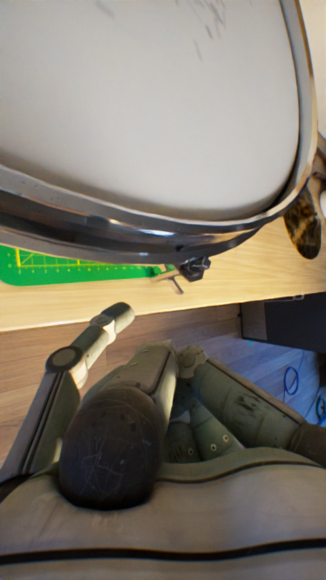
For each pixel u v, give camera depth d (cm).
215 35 10.6
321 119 64.1
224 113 10.3
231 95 10.9
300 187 12.3
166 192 7.5
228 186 9.8
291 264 45.5
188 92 8.8
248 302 163.2
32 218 5.1
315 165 62.6
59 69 5.7
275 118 13.8
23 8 5.3
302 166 14.0
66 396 7.6
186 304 26.5
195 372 7.7
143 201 6.8
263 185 11.8
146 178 7.0
